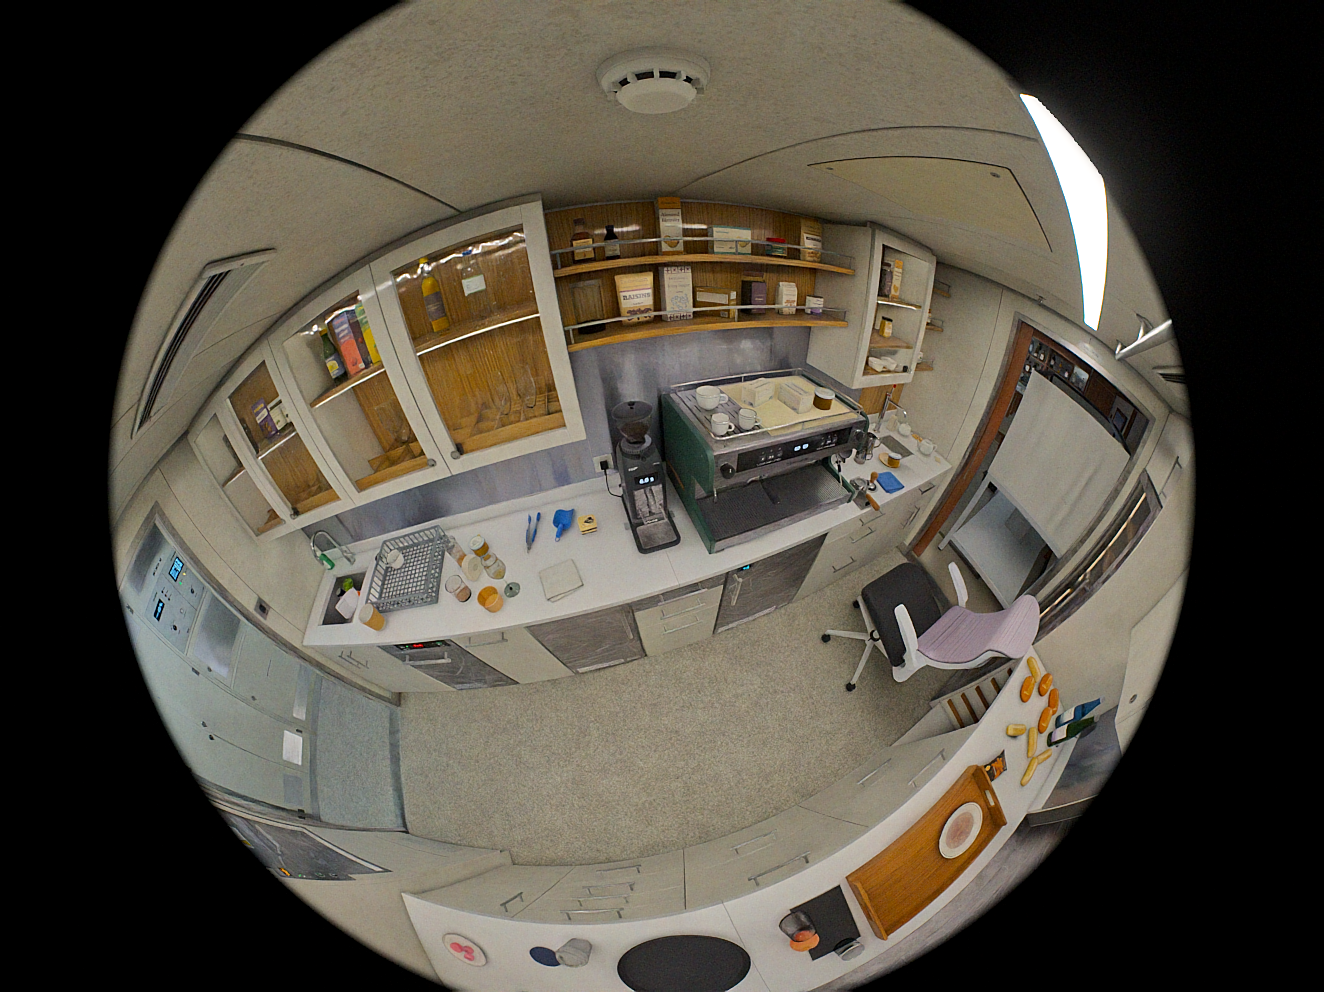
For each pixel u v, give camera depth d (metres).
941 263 0.991
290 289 0.259
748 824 0.879
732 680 1.555
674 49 0.070
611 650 1.417
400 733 1.177
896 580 1.267
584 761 1.232
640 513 1.198
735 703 1.445
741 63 0.082
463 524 1.387
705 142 0.293
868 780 0.703
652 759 1.239
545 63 0.072
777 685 1.486
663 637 1.475
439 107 0.082
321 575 1.110
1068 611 0.351
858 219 0.709
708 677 1.588
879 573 1.923
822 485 1.264
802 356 1.336
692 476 1.128
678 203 0.693
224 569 0.388
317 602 0.981
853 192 0.420
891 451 1.578
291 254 0.153
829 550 1.431
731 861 0.521
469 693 1.501
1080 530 0.568
